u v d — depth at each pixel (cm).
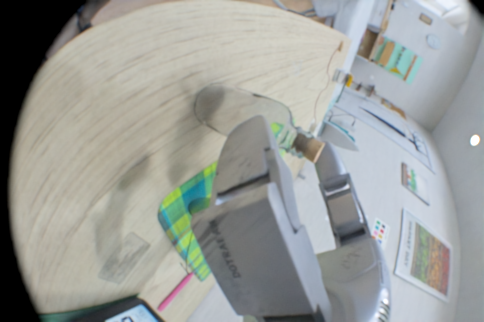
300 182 83.0
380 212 81.4
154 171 11.0
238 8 7.2
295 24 13.4
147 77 6.3
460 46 62.0
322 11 33.6
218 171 6.0
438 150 167.0
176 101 9.4
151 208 12.4
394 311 51.4
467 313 34.5
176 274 22.2
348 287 6.1
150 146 9.5
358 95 188.4
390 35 136.1
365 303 5.0
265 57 14.2
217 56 9.7
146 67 5.7
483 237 53.8
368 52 177.7
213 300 47.7
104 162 6.4
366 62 194.2
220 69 10.9
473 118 89.0
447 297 52.5
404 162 112.9
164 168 11.9
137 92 6.3
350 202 10.8
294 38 15.5
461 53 70.0
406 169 107.8
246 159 5.3
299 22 13.6
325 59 28.1
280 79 19.7
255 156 5.3
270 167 5.1
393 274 62.1
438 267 64.6
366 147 113.7
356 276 6.5
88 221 6.2
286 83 21.7
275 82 19.2
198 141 14.0
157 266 16.5
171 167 12.6
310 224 71.0
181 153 12.9
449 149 139.5
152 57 5.6
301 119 38.4
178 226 17.3
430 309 50.4
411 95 186.5
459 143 118.2
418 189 97.5
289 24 12.8
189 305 36.1
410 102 195.5
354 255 7.8
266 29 11.2
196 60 8.5
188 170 14.9
